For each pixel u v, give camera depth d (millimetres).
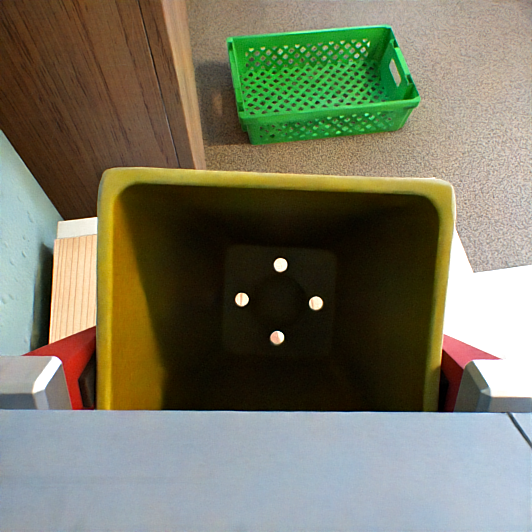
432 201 112
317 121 1204
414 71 1403
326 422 85
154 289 146
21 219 367
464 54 1444
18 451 77
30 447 78
